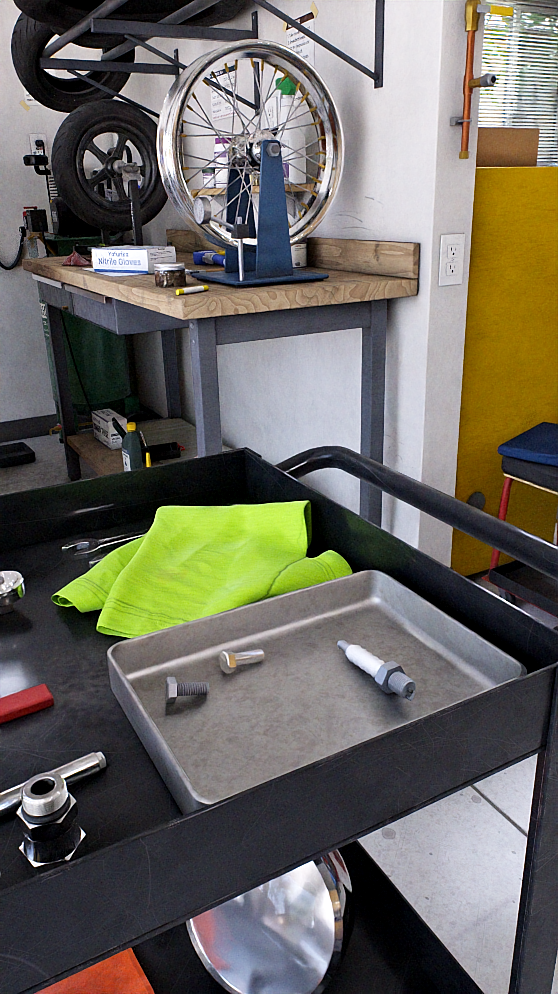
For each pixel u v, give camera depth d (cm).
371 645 49.1
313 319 174.2
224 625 48.6
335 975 56.9
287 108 197.5
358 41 181.0
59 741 41.7
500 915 119.4
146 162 263.7
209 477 72.3
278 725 42.0
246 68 229.6
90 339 325.4
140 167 264.1
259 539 61.4
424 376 184.1
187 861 30.4
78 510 67.0
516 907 120.7
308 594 51.1
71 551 64.2
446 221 172.6
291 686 45.3
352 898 59.0
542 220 192.7
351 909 58.3
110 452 281.6
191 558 59.1
